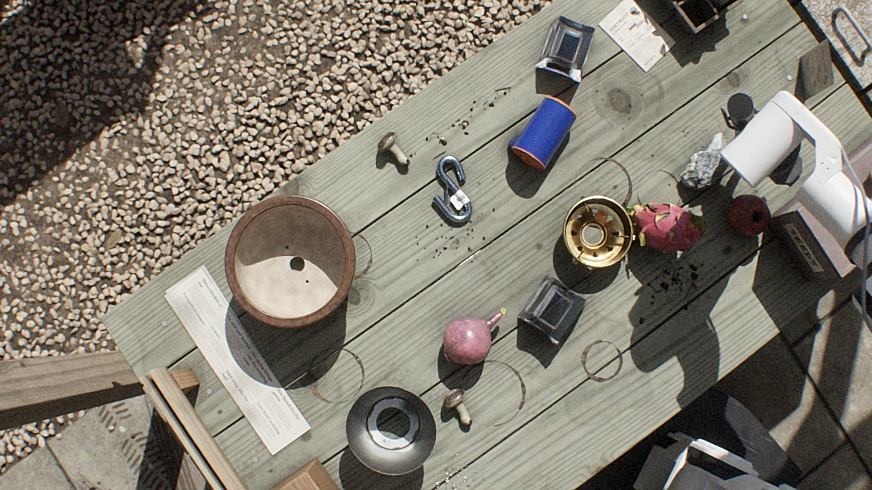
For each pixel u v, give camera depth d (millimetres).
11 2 2119
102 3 2114
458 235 1328
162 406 1131
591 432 1309
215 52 2112
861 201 984
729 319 1330
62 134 2085
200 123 2095
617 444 1309
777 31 1373
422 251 1325
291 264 1305
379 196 1330
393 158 1335
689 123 1355
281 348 1306
